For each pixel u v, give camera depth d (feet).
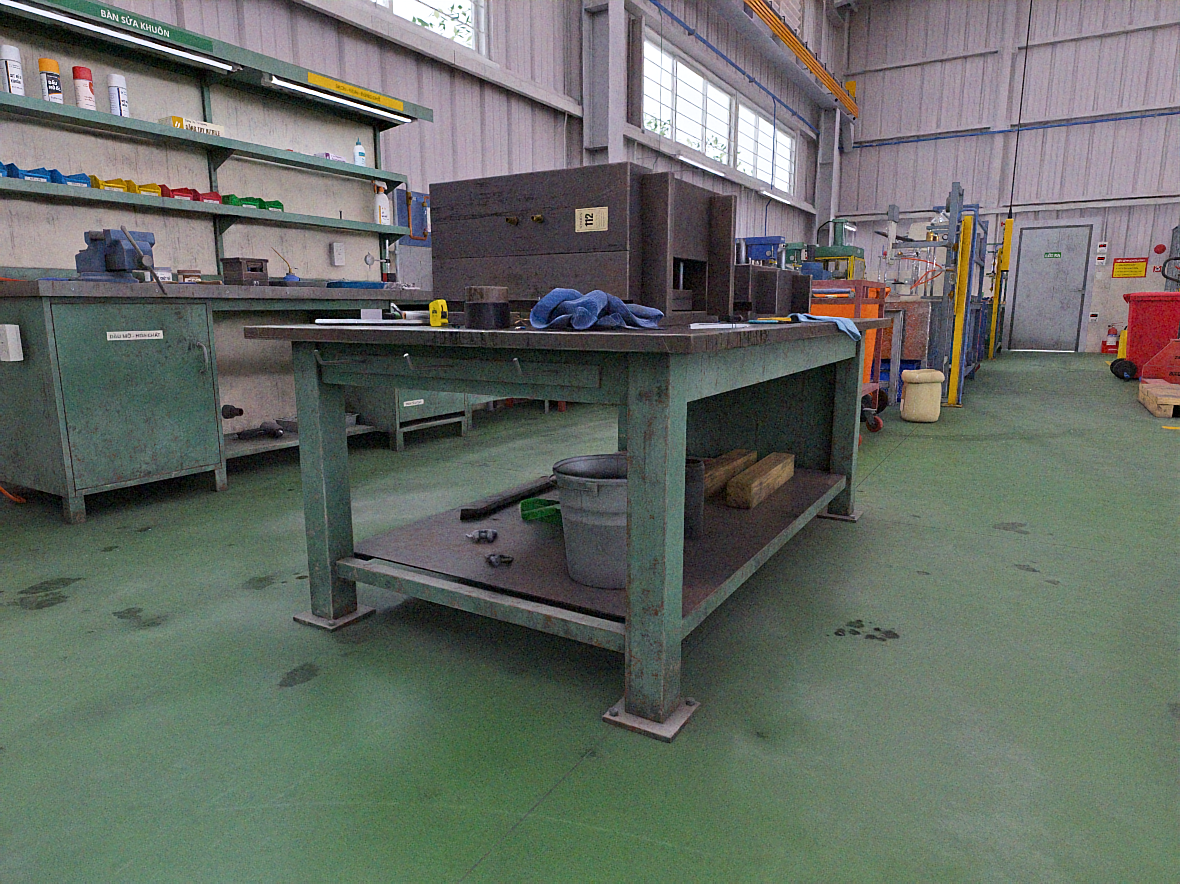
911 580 6.845
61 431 8.409
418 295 12.882
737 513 7.105
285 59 13.431
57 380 8.326
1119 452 12.832
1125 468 11.564
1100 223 39.807
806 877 3.284
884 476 11.040
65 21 8.878
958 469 11.508
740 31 29.677
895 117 44.539
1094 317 40.501
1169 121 38.184
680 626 4.509
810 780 3.956
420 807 3.747
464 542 6.239
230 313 12.403
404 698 4.791
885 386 18.906
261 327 5.389
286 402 13.504
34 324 8.305
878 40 44.364
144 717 4.573
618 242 4.813
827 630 5.789
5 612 6.151
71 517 8.598
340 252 13.963
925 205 44.462
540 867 3.344
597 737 4.354
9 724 4.498
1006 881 3.259
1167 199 38.101
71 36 9.915
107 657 5.358
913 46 43.465
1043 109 40.747
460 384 4.863
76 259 8.768
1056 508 9.279
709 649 5.471
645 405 4.129
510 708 4.670
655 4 23.764
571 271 5.029
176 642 5.596
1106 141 39.568
